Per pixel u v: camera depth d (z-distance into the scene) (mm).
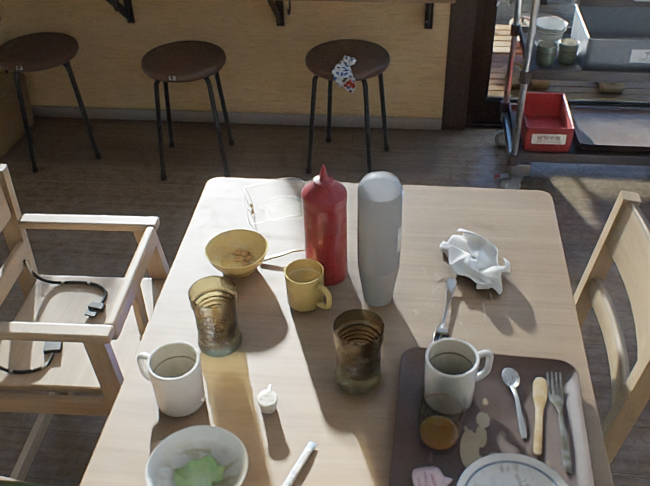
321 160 3112
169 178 3032
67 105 3418
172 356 1195
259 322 1340
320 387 1219
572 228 2715
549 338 1293
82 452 2003
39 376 1516
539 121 2983
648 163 2740
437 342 1161
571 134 2757
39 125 3398
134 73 3283
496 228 1538
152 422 1172
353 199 1630
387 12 2999
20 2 3139
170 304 1382
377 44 2894
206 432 1102
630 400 1281
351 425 1158
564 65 2640
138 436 1151
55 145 3256
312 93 2838
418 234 1529
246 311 1363
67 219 1657
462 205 1604
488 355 1160
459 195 1633
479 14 2984
